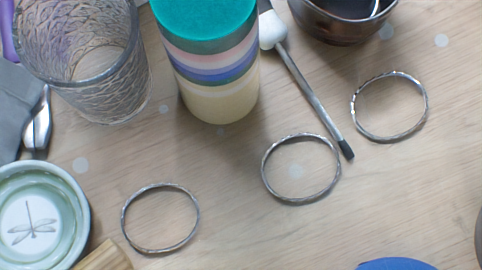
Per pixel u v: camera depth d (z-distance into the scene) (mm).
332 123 675
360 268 634
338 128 684
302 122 686
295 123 686
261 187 675
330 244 663
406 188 672
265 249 664
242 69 571
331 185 668
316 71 695
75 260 642
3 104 685
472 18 703
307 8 640
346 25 641
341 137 673
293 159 679
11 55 687
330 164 678
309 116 687
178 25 495
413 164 676
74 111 692
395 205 669
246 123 687
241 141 683
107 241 647
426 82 691
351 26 642
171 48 531
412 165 676
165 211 672
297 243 664
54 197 666
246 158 680
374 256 661
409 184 673
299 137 683
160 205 673
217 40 496
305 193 673
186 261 663
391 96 689
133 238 668
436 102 687
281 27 681
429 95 689
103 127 688
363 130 678
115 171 680
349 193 672
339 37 658
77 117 691
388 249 662
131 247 666
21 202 667
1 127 682
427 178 674
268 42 680
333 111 687
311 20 656
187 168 679
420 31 701
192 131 686
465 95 688
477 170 674
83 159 683
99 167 681
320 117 687
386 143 681
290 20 706
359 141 681
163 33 514
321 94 691
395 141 681
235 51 528
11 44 690
